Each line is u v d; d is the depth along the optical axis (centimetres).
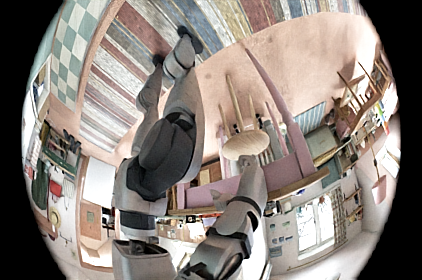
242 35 59.1
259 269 96.5
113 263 12.2
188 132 26.8
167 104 27.8
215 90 92.9
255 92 96.7
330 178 133.0
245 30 56.4
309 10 34.5
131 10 35.6
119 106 88.3
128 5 32.2
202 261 9.2
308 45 57.1
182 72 35.7
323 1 21.9
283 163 34.7
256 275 83.8
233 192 41.2
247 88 93.1
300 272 92.3
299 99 103.6
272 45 63.2
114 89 73.9
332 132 145.4
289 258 127.8
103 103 80.4
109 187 166.2
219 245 10.8
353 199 89.0
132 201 17.2
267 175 36.6
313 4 29.0
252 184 18.0
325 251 87.8
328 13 27.6
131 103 89.2
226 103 104.8
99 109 83.9
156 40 55.7
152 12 41.3
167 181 19.3
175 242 157.0
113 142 129.2
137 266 11.2
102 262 135.5
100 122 97.1
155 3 37.5
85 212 220.4
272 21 49.4
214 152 174.9
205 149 165.4
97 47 42.9
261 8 43.8
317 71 74.0
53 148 69.7
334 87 84.8
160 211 21.2
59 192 67.2
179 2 40.5
